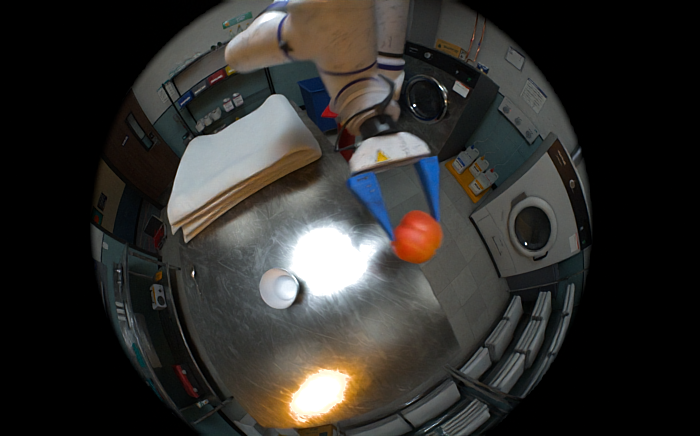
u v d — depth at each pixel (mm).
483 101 742
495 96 728
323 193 448
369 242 395
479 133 1328
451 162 1624
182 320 923
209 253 380
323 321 326
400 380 253
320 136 545
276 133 411
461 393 512
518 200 678
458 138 1272
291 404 218
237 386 220
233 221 419
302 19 52
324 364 282
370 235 402
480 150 1466
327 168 482
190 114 976
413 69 925
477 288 1097
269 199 444
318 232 406
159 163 960
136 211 1362
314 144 422
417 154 200
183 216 324
